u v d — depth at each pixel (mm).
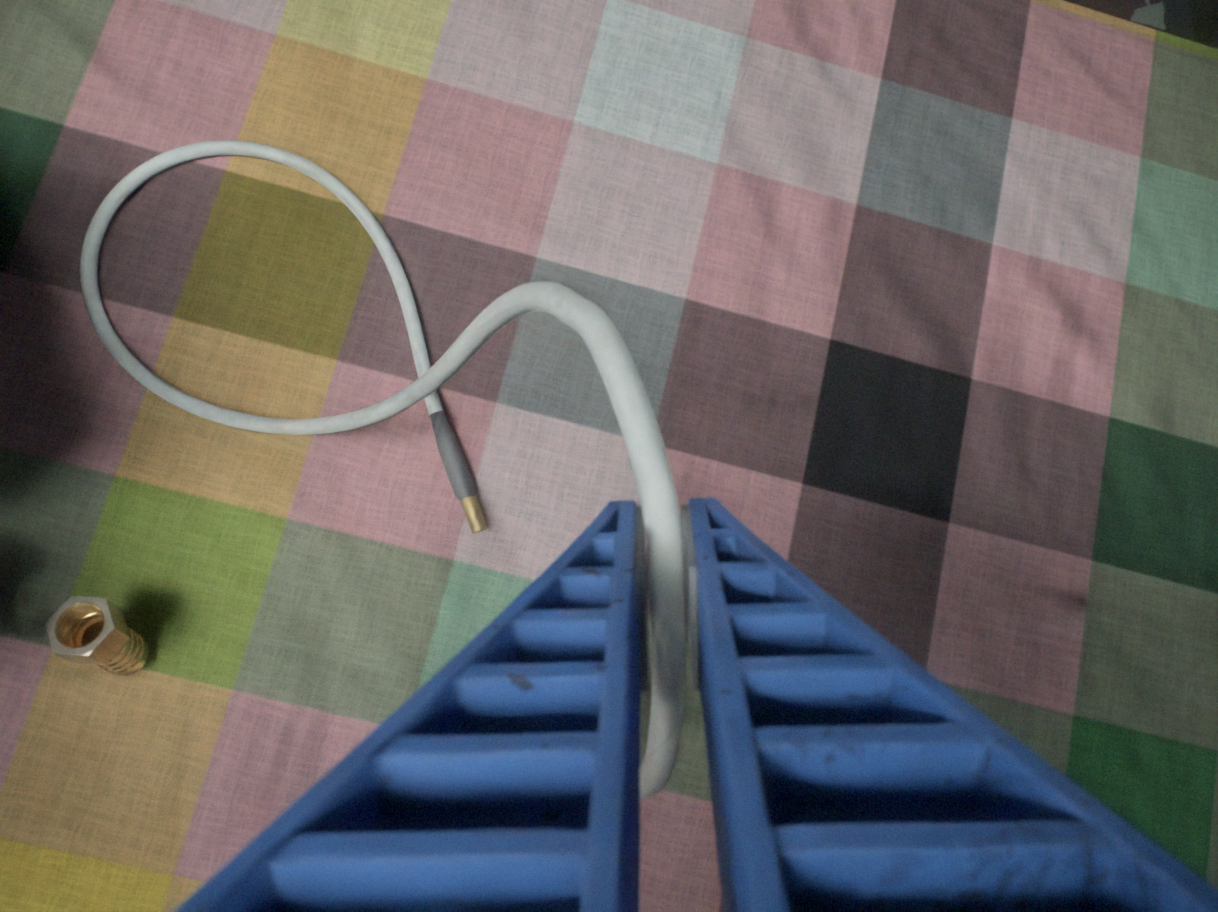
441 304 339
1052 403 364
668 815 315
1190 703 348
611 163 359
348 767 72
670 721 141
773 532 339
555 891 62
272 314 330
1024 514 354
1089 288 376
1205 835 339
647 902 309
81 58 339
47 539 306
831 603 97
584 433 337
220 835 296
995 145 383
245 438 320
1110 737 341
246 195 337
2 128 330
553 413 337
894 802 74
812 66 379
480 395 334
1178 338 377
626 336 346
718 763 82
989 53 392
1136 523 359
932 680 81
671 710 139
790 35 380
